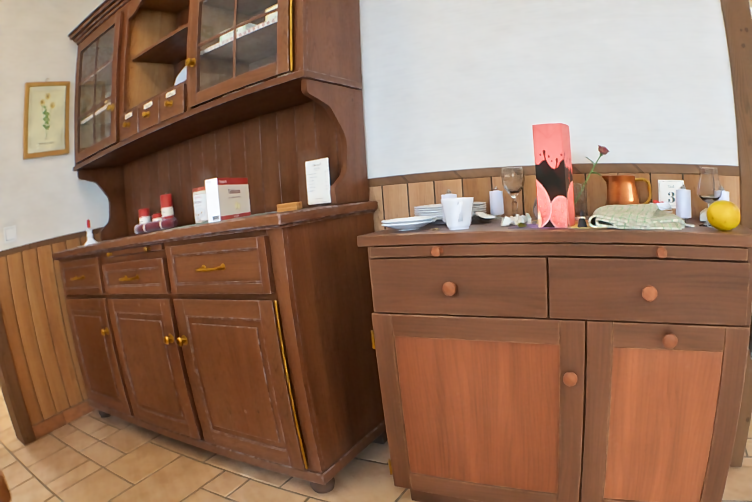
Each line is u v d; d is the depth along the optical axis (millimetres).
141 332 1623
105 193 2070
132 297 1626
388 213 1676
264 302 1323
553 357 1143
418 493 1472
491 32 1383
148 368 1665
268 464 1532
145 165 2069
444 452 1327
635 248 997
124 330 1676
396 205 1657
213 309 1415
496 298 1147
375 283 1252
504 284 1131
